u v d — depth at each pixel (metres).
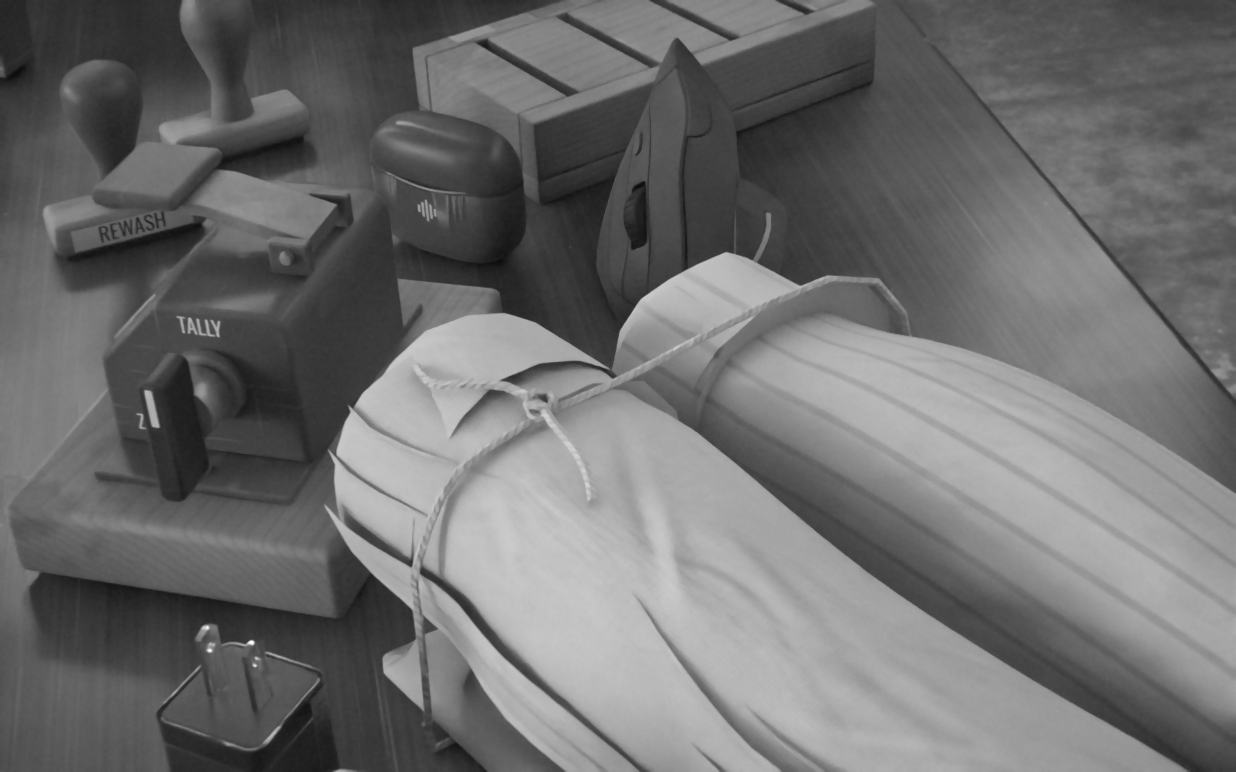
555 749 0.419
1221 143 2.330
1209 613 0.391
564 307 0.648
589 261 0.673
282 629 0.516
